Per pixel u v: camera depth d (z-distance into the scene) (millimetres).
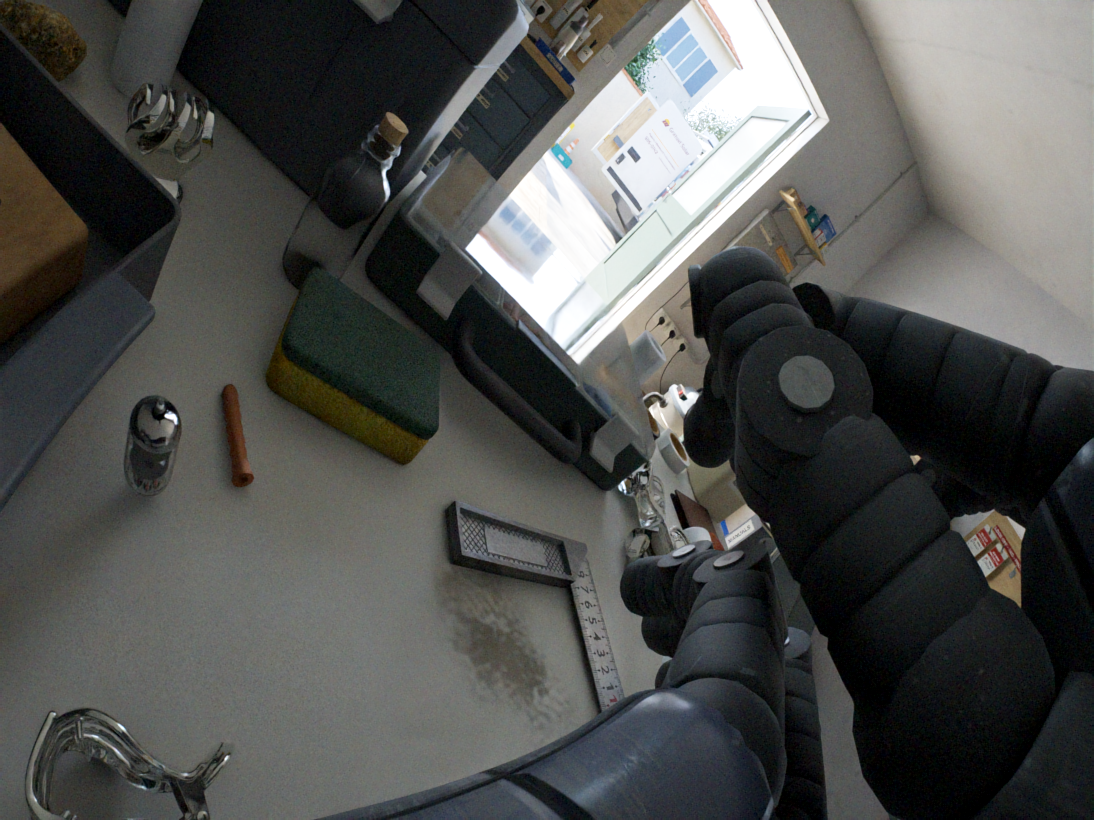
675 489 577
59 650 72
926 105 1856
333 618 160
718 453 102
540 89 1639
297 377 187
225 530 141
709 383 98
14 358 65
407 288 298
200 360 163
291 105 247
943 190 2194
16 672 59
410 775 147
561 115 2258
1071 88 852
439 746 164
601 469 392
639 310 2894
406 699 166
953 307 2094
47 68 117
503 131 1720
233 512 147
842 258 2715
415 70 245
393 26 230
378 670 163
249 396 178
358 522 196
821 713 1705
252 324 197
